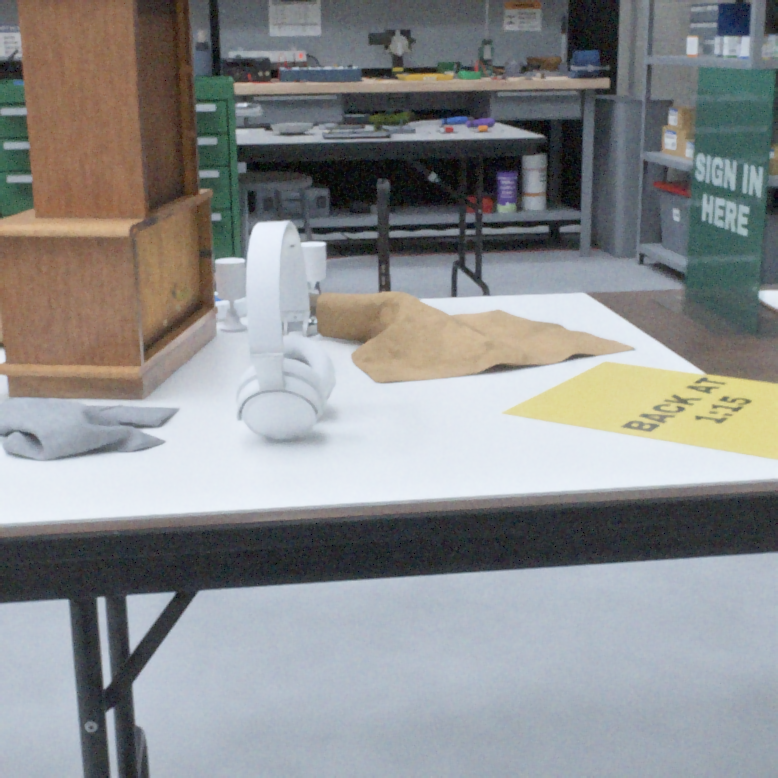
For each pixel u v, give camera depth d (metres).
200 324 1.368
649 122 5.996
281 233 1.017
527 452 1.019
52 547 0.870
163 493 0.937
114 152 1.165
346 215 6.480
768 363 1.297
